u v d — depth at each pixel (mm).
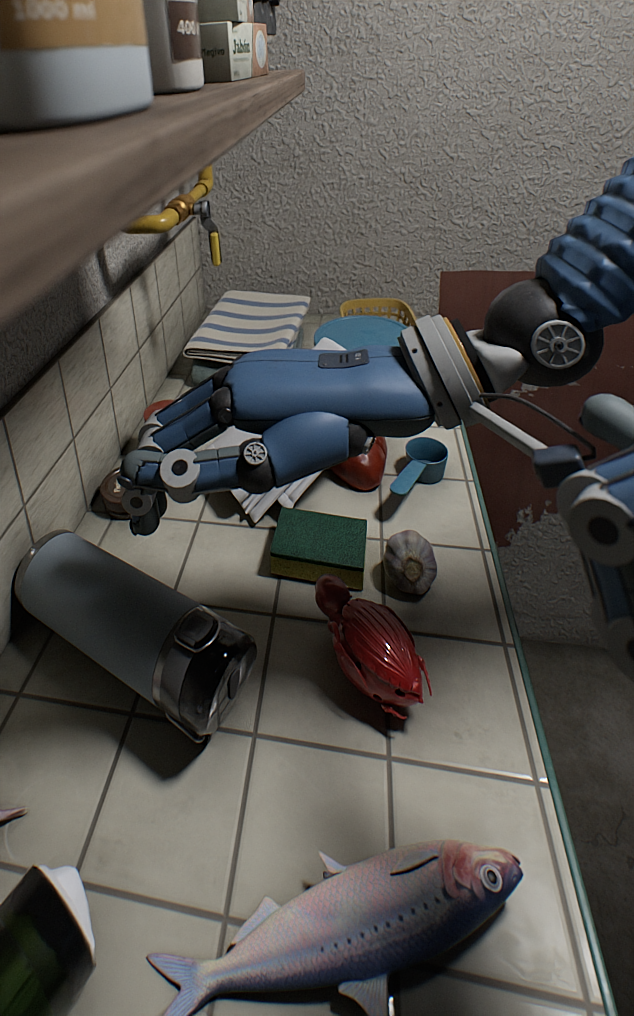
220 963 357
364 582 614
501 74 1019
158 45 321
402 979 352
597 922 971
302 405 424
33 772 469
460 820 422
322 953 351
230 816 433
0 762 477
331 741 475
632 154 1023
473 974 352
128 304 864
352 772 454
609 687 1315
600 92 1000
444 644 545
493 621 563
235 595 609
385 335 871
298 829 423
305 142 1125
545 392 1204
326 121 1104
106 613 509
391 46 1038
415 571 585
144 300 927
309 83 1086
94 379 756
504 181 1079
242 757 469
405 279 1180
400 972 355
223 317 1089
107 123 203
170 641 473
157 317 985
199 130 213
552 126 1032
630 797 1125
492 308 448
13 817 441
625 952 937
